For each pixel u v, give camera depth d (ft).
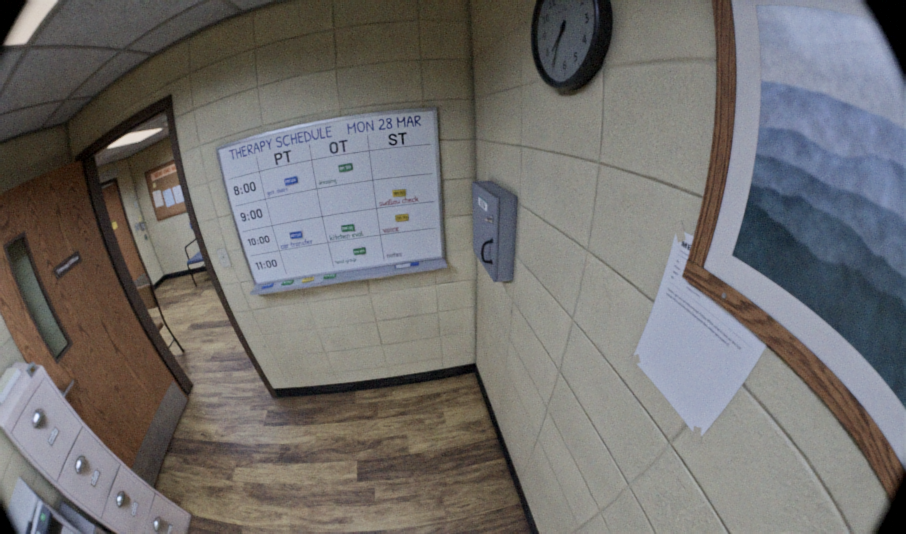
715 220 0.900
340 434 5.534
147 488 2.392
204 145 3.485
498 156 3.605
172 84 2.773
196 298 10.784
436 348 6.452
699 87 0.823
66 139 1.992
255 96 3.388
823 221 0.387
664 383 1.338
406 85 3.860
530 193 2.890
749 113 0.597
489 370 5.630
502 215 3.303
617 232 1.688
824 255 0.398
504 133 3.264
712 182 0.876
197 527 2.971
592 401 2.135
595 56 1.358
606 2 1.101
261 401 6.161
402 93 3.910
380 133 4.106
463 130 4.365
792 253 0.542
